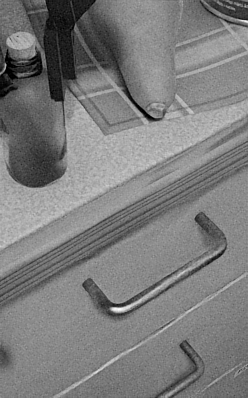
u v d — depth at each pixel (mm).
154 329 660
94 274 532
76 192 460
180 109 506
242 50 548
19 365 551
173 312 661
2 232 440
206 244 612
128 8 493
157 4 496
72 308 544
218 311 726
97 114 503
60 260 450
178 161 477
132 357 670
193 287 652
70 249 449
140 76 484
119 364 663
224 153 487
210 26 566
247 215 624
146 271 578
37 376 580
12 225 443
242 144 494
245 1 549
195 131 494
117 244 524
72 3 373
